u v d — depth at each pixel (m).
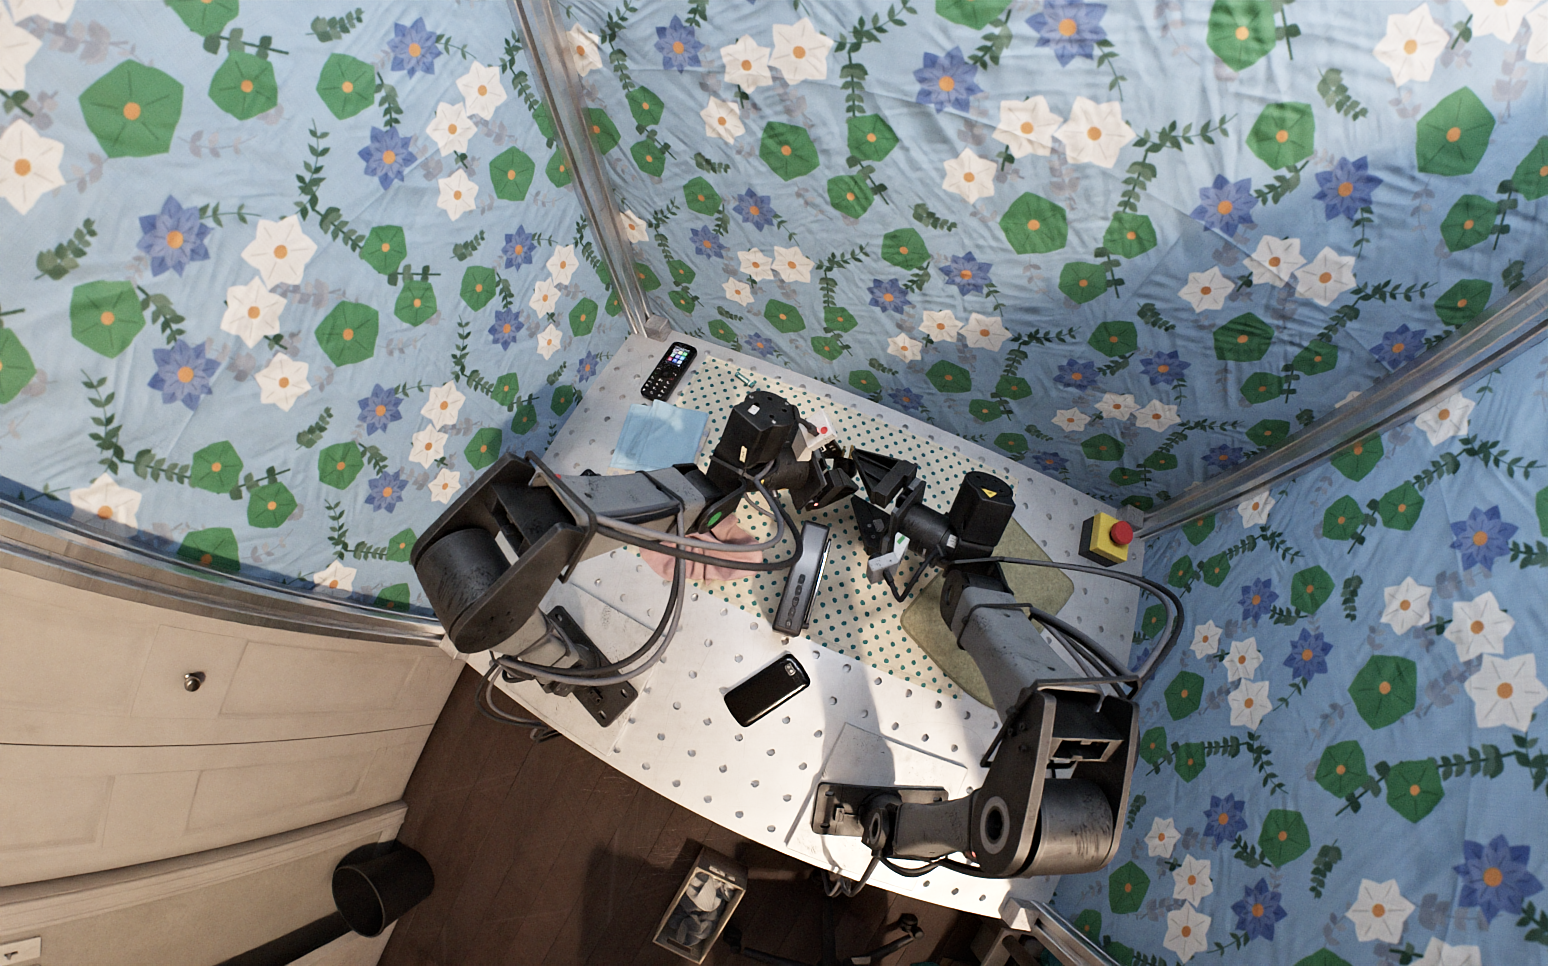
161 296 0.143
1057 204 0.317
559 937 0.888
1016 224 0.358
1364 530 0.215
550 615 0.594
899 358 0.622
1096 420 0.518
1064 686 0.224
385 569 0.465
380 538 0.446
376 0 0.172
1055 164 0.286
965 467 0.693
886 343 0.608
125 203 0.092
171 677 0.348
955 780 0.493
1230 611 0.381
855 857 0.457
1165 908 0.242
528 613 0.277
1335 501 0.261
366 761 0.879
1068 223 0.326
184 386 0.183
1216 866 0.222
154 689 0.312
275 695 0.579
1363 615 0.192
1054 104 0.242
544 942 0.875
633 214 0.580
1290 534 0.319
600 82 0.386
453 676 1.204
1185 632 0.449
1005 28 0.209
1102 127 0.235
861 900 0.951
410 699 1.024
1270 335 0.270
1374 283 0.156
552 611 0.597
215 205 0.156
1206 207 0.231
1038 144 0.279
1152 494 0.568
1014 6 0.191
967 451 0.706
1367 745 0.139
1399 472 0.182
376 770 0.916
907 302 0.522
